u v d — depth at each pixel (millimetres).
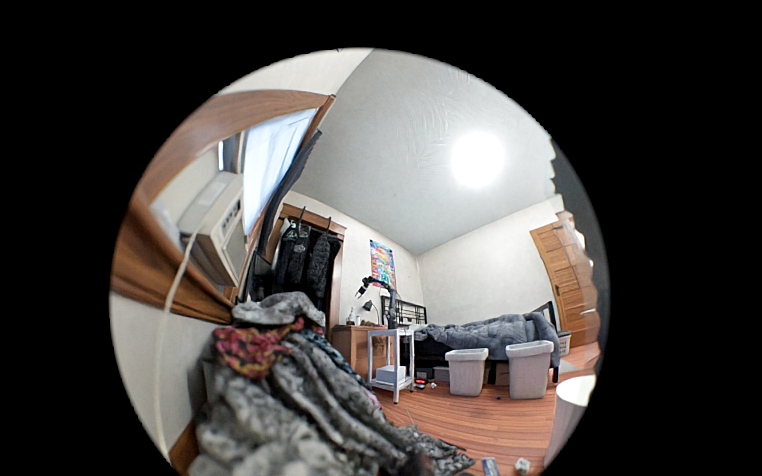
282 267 1145
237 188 258
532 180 641
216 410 146
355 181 1527
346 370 542
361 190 1677
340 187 1618
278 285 1995
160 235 64
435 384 1057
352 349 1150
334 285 1690
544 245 925
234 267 471
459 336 1108
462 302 2261
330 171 1355
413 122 679
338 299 1683
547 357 327
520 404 356
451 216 1943
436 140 820
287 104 168
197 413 176
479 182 1157
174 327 159
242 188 271
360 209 2039
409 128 757
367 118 697
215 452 61
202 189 182
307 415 299
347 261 1923
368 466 231
